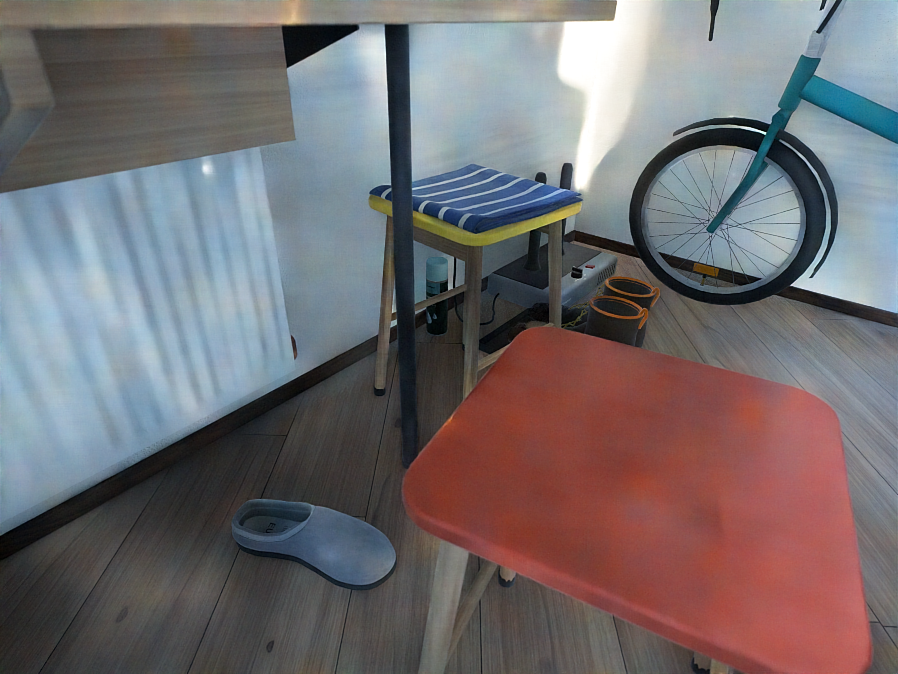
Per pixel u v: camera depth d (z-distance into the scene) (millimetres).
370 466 1042
